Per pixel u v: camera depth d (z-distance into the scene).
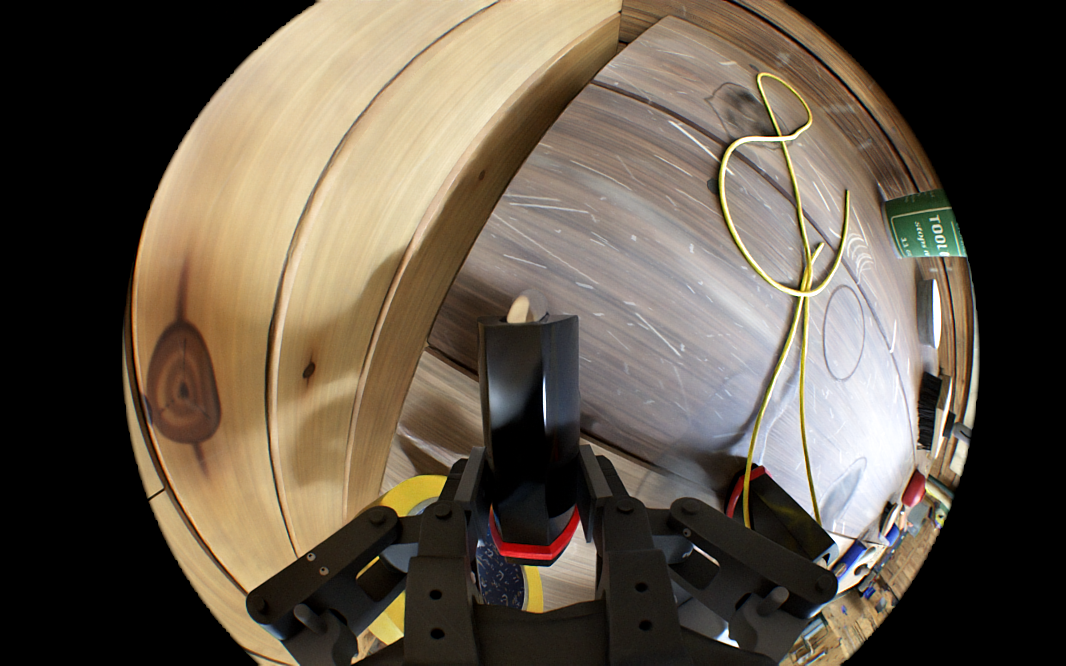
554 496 0.077
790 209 0.107
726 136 0.104
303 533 0.126
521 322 0.071
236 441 0.060
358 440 0.195
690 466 0.136
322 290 0.099
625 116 0.109
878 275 0.098
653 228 0.120
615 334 0.130
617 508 0.064
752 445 0.124
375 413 0.210
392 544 0.050
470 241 0.226
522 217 0.124
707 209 0.115
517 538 0.077
